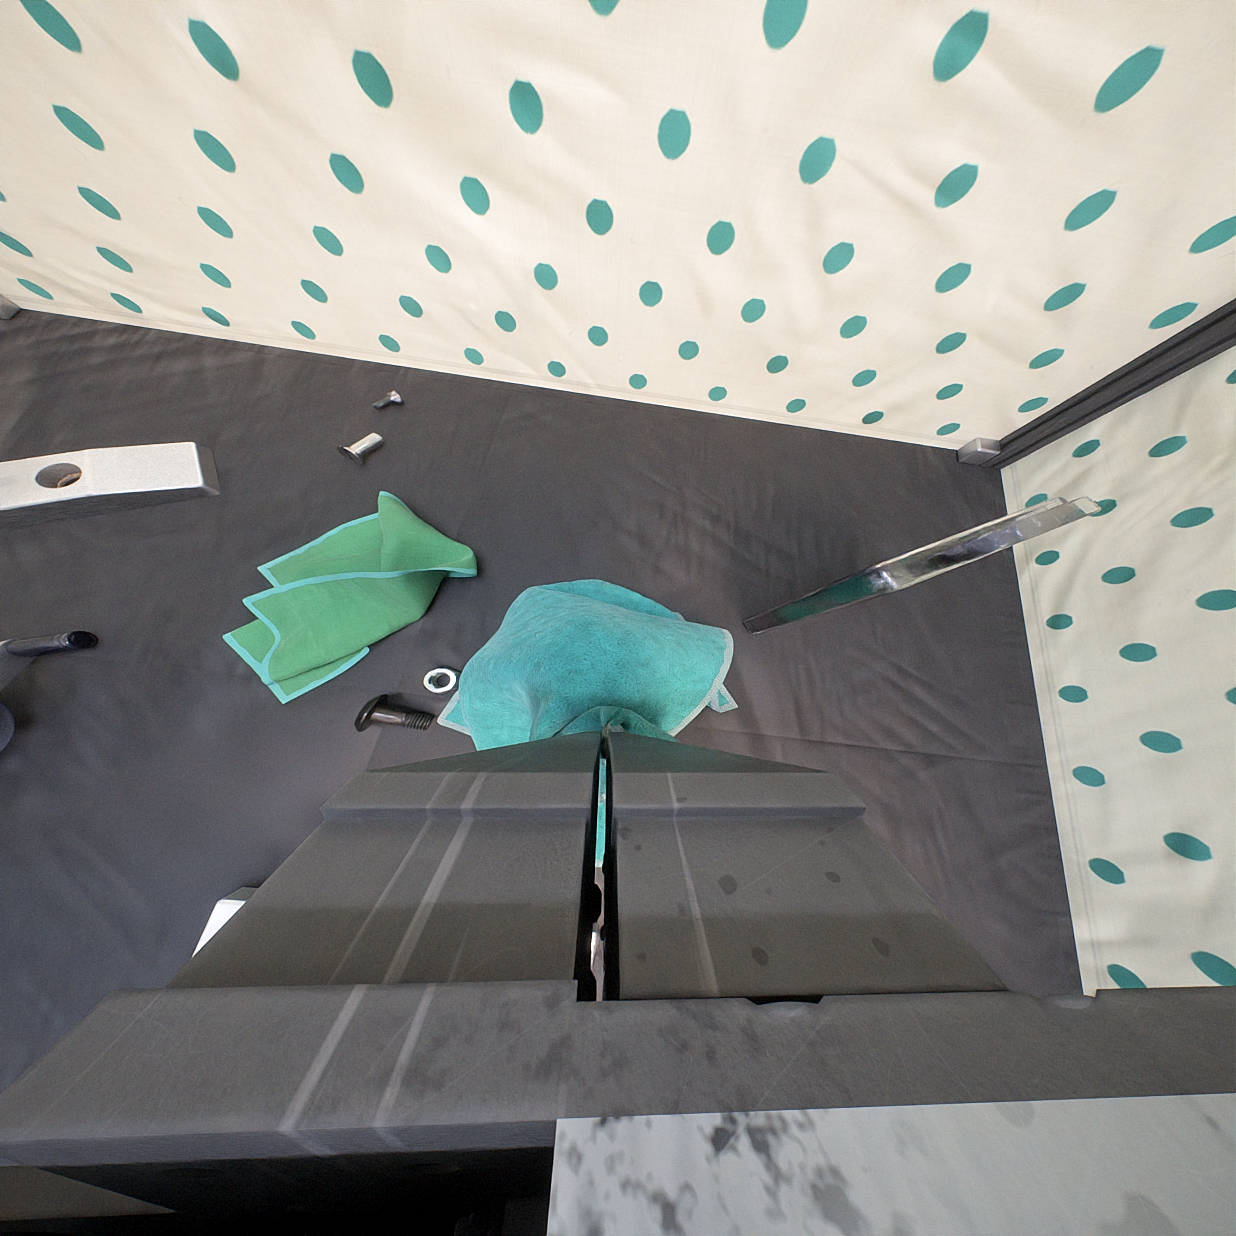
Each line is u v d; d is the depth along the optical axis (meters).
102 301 0.263
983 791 0.225
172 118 0.166
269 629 0.218
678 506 0.270
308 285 0.234
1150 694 0.197
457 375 0.290
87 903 0.176
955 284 0.193
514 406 0.286
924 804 0.220
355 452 0.248
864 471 0.293
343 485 0.254
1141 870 0.187
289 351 0.285
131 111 0.165
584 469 0.273
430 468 0.263
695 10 0.125
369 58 0.143
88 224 0.214
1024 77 0.130
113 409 0.257
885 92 0.137
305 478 0.253
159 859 0.183
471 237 0.198
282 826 0.191
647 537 0.260
